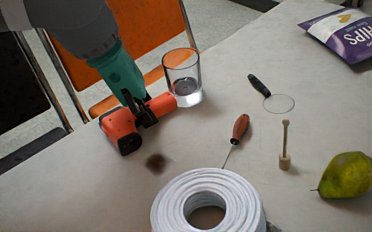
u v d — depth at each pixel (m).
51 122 2.121
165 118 0.898
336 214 0.679
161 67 1.522
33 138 2.048
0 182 0.822
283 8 1.174
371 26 0.977
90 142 0.872
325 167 0.749
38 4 0.618
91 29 0.714
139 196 0.752
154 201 0.672
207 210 0.712
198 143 0.830
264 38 1.077
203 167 0.783
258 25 1.127
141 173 0.791
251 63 1.005
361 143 0.780
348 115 0.837
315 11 1.139
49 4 0.624
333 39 0.972
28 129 2.102
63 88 2.324
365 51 0.938
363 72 0.928
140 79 0.833
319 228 0.664
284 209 0.696
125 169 0.804
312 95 0.893
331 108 0.857
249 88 0.937
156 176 0.781
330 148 0.780
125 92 0.795
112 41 0.752
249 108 0.888
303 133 0.816
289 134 0.818
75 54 0.748
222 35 2.526
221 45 1.079
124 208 0.737
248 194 0.657
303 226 0.669
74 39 0.717
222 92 0.939
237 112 0.883
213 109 0.900
